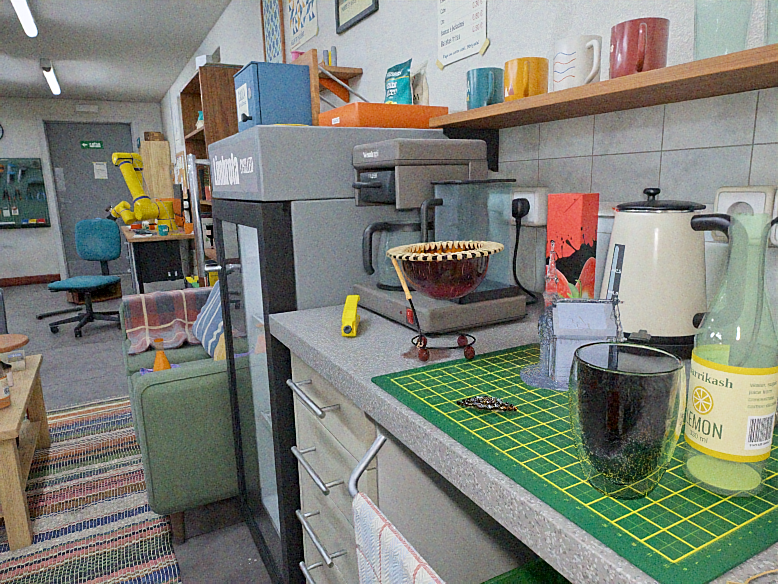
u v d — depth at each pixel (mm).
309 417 1081
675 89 764
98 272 7337
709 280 884
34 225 6813
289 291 1156
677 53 894
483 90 1140
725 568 358
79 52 4507
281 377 1168
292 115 1391
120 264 7448
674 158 912
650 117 942
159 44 4327
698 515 414
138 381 1642
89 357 3811
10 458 1720
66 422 2738
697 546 380
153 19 3683
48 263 6955
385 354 833
